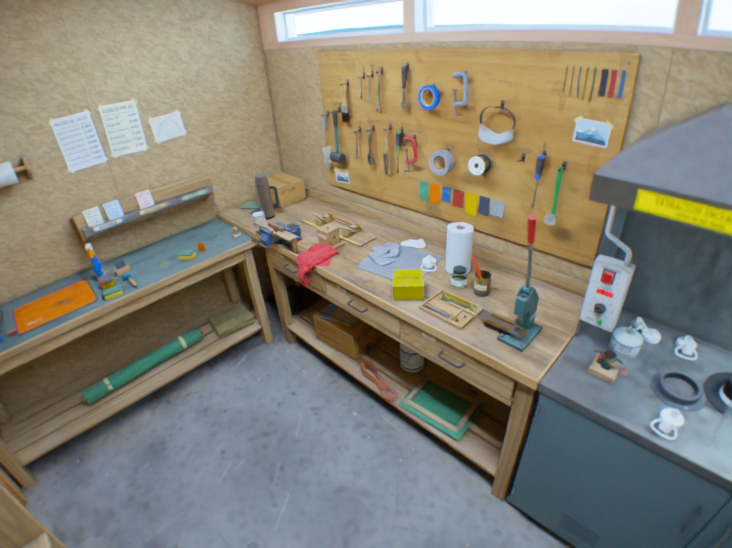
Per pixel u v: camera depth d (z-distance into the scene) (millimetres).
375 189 2432
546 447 1446
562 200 1625
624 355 1397
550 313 1653
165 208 2401
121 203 2243
